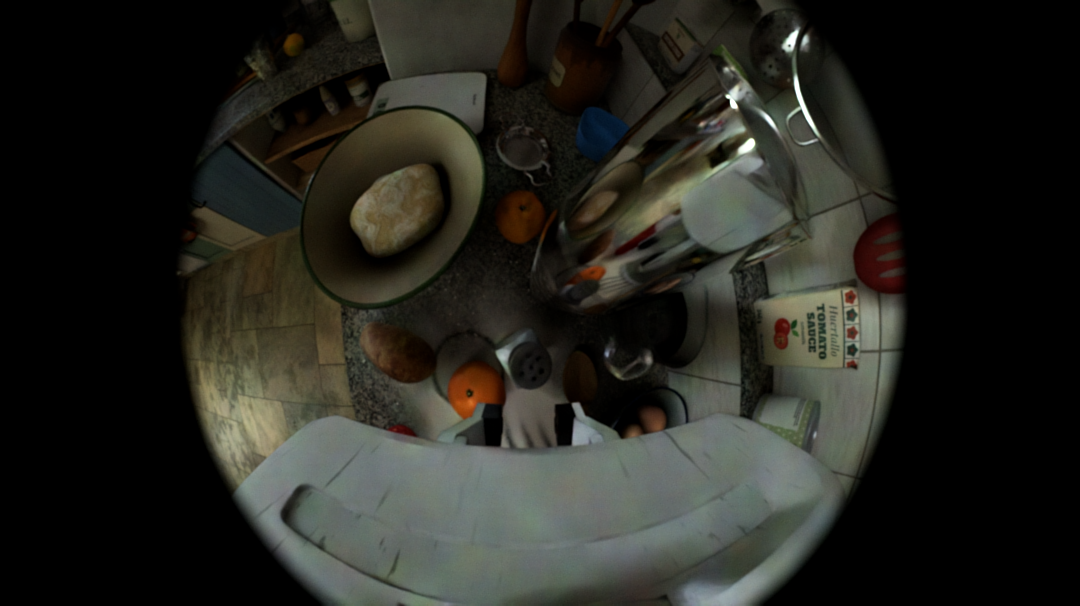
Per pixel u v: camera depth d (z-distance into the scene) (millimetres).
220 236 432
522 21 214
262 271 777
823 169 99
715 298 231
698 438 62
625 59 291
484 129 310
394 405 230
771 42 78
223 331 567
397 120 203
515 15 205
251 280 733
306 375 816
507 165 310
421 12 185
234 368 578
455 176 252
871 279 55
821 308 103
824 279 120
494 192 299
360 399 218
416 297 257
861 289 74
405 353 201
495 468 58
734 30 125
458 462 58
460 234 217
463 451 64
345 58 260
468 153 222
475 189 219
